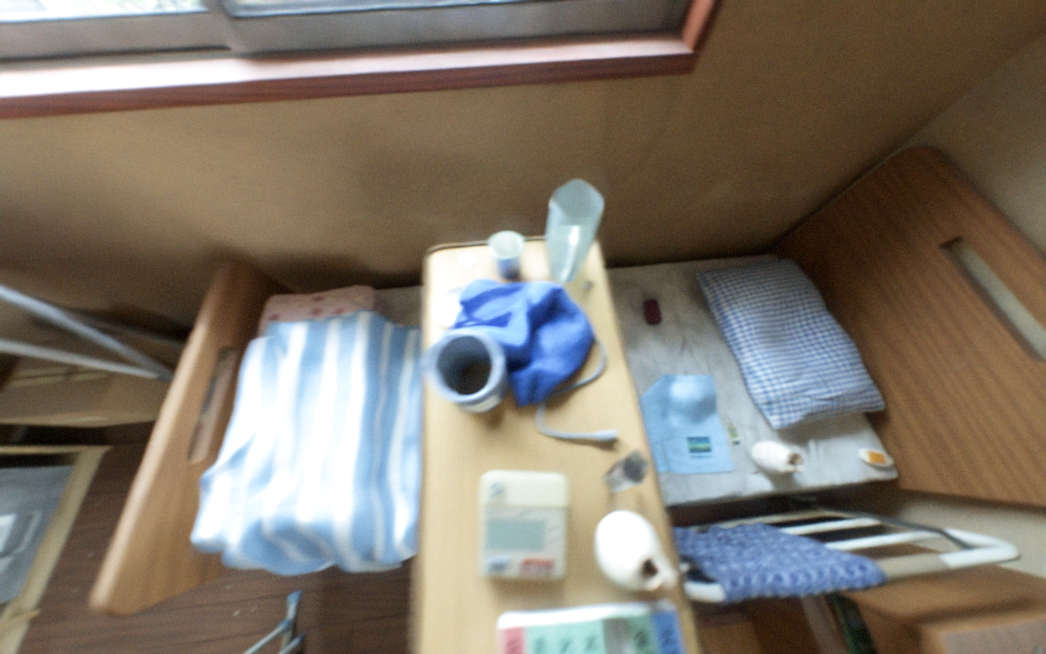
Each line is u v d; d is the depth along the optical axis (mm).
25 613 949
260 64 508
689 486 766
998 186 628
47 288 945
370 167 674
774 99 626
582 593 390
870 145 762
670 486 765
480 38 533
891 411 798
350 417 692
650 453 454
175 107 514
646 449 459
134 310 1113
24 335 1197
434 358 381
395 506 733
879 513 903
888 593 599
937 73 611
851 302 867
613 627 374
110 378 943
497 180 742
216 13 464
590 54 516
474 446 464
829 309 929
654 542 355
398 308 978
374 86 516
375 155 649
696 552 569
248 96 510
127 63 507
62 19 476
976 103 646
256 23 480
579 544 411
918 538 599
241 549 582
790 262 937
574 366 489
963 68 607
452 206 805
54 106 495
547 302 488
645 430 467
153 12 480
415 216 825
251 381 738
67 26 480
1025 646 470
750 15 492
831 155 779
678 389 831
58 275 895
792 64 567
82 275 906
